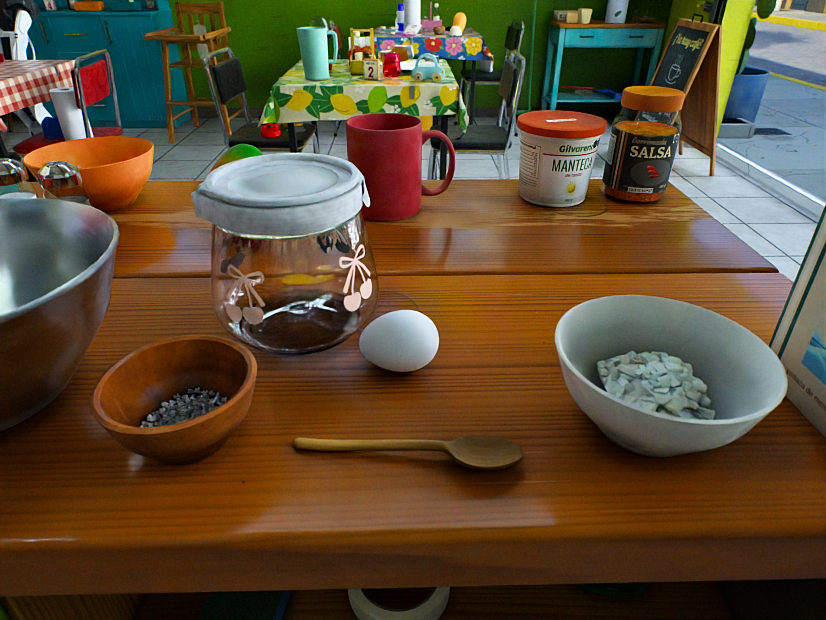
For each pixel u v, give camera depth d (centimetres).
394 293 47.4
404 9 417.5
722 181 363.2
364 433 33.2
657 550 28.2
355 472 30.7
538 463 31.3
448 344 41.1
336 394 36.2
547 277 50.0
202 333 42.2
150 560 27.5
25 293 40.7
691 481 30.2
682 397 30.6
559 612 53.0
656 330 36.3
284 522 27.9
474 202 65.8
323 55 245.7
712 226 59.9
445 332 42.4
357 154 57.9
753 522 28.0
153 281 49.1
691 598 54.2
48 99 275.8
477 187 70.3
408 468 30.9
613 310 36.2
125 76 451.2
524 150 63.3
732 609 53.2
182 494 29.3
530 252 54.3
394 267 51.5
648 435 27.9
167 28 419.6
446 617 52.5
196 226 59.5
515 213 62.9
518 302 46.2
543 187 63.3
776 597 46.9
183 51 437.9
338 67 281.5
